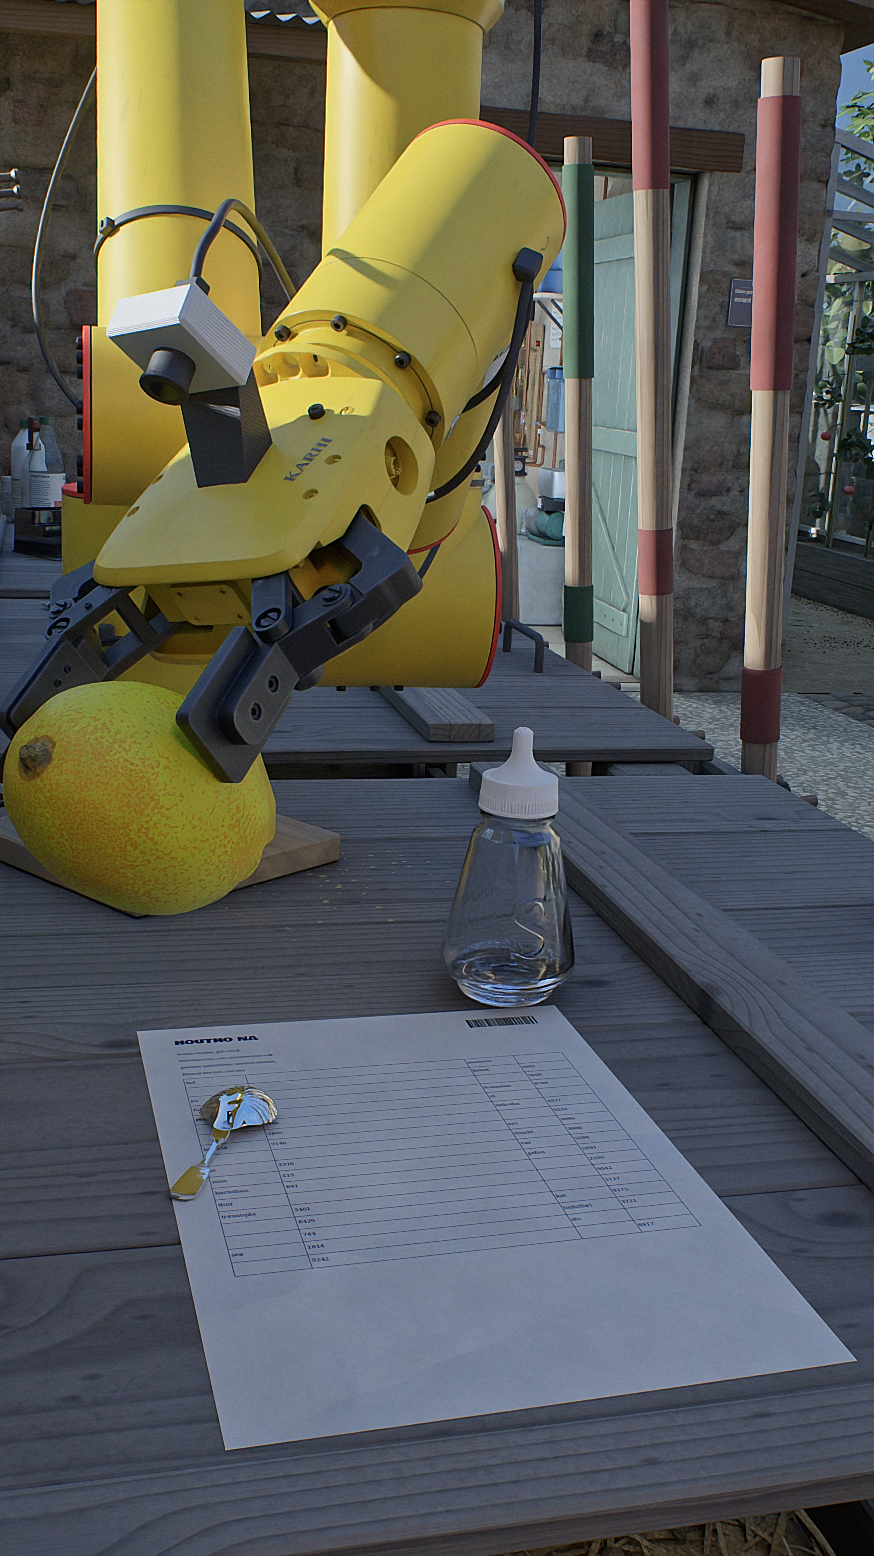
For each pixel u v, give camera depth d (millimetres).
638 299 1563
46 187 5253
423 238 588
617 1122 661
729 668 6387
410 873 973
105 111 742
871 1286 550
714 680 6389
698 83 5712
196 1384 477
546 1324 517
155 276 688
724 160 5799
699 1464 454
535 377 8484
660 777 1246
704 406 6072
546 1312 524
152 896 489
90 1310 510
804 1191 614
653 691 1672
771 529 1374
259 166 5396
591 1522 436
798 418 6177
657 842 1069
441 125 639
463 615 919
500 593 921
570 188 1765
